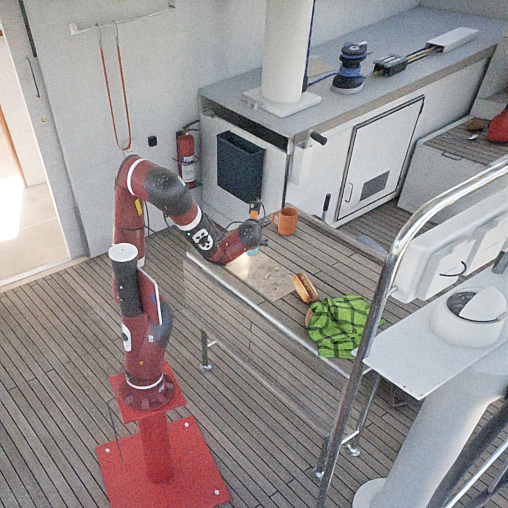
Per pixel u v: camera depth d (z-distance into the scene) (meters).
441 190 3.526
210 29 3.148
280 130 2.870
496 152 3.322
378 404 2.554
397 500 1.945
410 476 1.820
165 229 3.750
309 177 3.114
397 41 3.644
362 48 3.043
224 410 2.552
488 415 2.495
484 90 3.582
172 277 3.345
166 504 2.187
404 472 1.836
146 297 1.492
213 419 2.514
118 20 2.813
